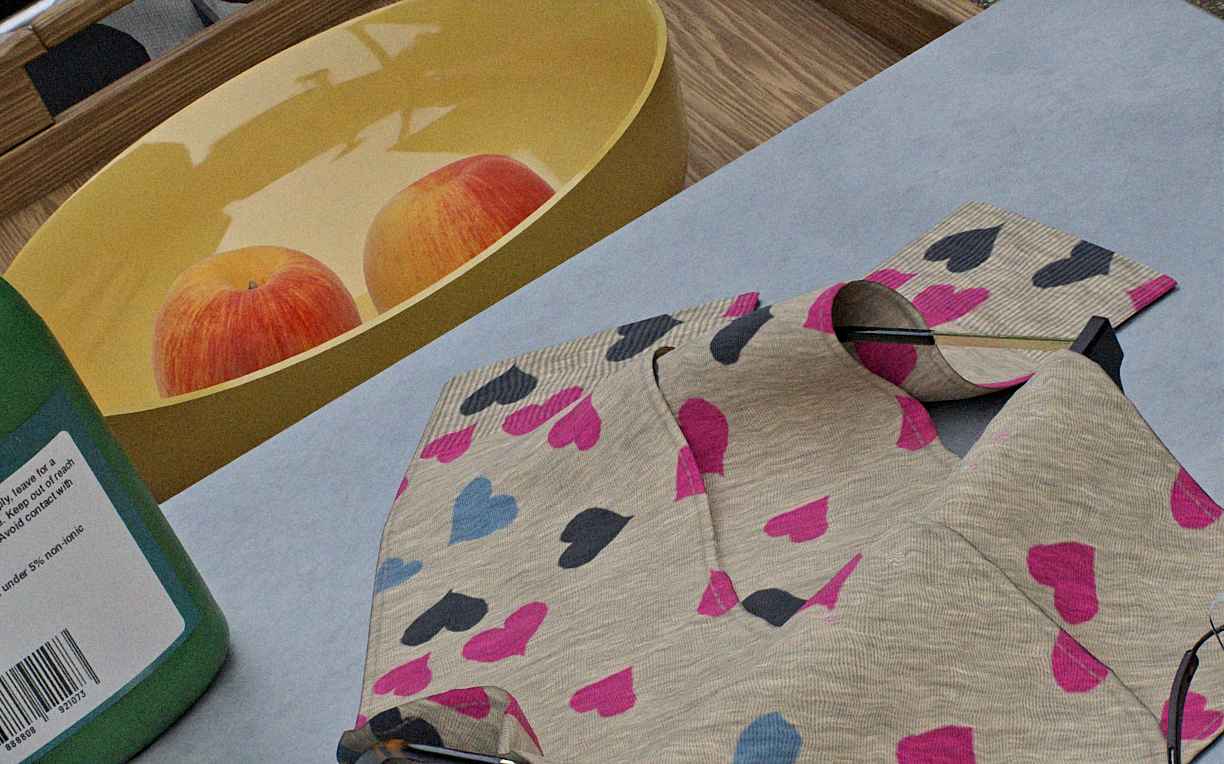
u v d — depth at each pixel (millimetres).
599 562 833
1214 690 695
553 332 950
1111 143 902
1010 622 697
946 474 803
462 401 935
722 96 1320
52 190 1539
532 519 864
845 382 820
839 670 683
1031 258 866
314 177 1306
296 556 910
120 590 848
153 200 1289
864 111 978
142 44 1696
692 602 800
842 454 829
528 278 1096
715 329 839
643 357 857
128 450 1121
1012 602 698
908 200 924
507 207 1153
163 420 1102
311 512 926
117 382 1250
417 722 754
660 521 833
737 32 1362
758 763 676
